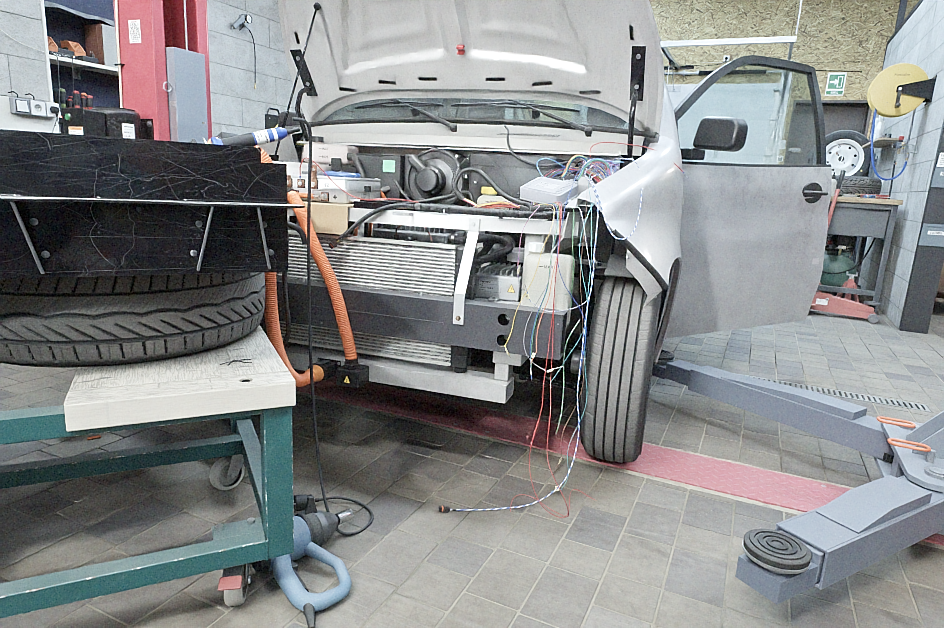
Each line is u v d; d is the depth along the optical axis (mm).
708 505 1673
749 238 2595
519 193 1726
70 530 1402
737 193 2505
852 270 5016
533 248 1557
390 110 6149
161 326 1110
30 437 928
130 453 1449
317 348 1854
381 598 1235
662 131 2158
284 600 1213
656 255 1632
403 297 1613
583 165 1855
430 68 2223
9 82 3090
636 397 1613
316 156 2228
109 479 1635
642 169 1679
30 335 1033
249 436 1576
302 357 1791
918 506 1340
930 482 1425
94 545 1353
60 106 3446
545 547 1439
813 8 7567
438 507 1565
